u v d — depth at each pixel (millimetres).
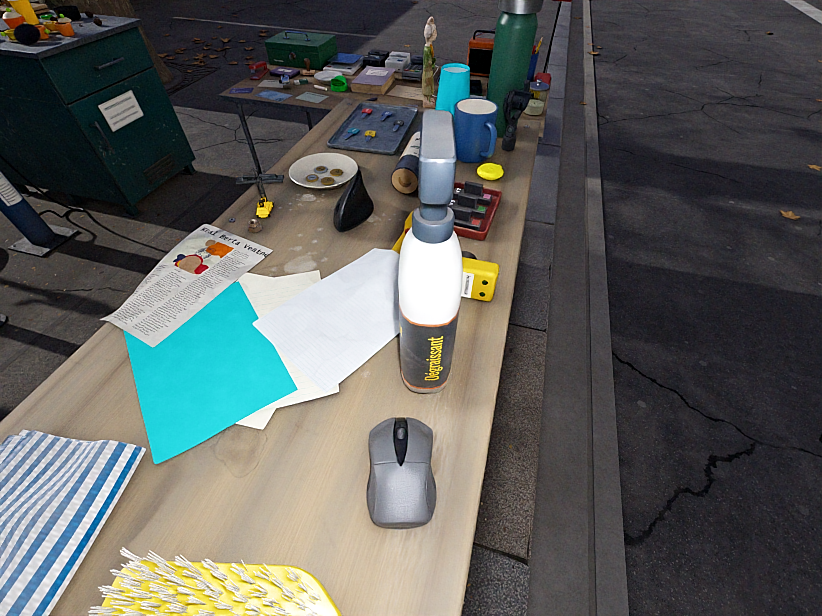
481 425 403
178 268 557
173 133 2224
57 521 318
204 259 571
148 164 2114
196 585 262
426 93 1355
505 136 786
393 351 465
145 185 2124
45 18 1856
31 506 326
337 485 363
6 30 1601
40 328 1627
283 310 503
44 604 294
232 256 576
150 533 336
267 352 459
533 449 1299
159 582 251
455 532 338
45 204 2229
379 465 344
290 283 537
